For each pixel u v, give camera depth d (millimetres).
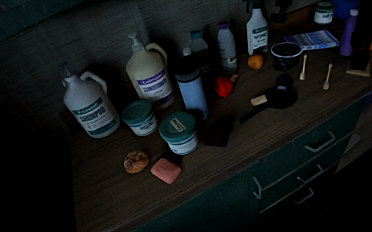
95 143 892
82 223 644
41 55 796
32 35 742
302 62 954
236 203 881
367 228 1154
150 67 811
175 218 742
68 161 1136
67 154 1109
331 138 911
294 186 1060
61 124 999
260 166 778
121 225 615
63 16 753
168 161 706
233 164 673
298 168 946
